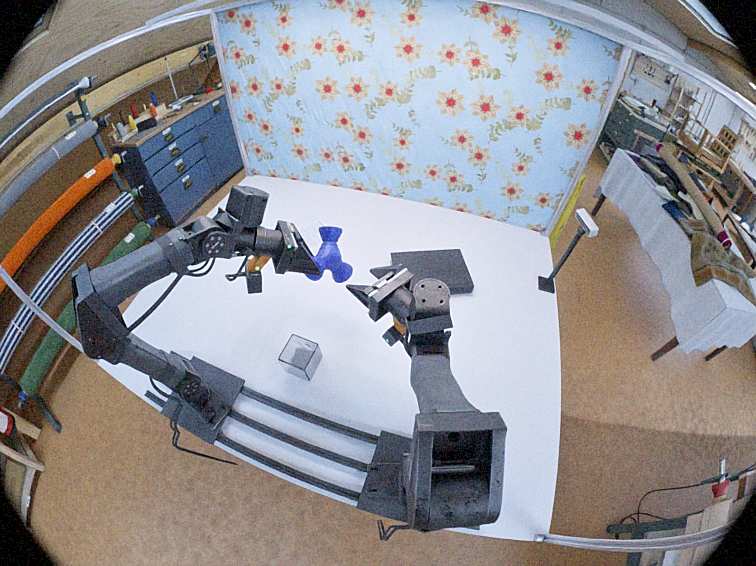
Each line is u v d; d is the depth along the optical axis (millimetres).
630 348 1563
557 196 972
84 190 1169
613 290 1874
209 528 953
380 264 982
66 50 723
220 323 822
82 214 2421
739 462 846
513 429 650
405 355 781
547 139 832
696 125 3583
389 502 530
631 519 910
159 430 1214
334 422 645
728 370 1357
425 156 1037
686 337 1186
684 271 1256
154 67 1704
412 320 474
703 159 2544
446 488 235
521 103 776
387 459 590
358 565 918
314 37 784
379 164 1121
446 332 472
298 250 577
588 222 693
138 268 361
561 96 710
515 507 529
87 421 1154
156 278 395
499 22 611
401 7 654
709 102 3012
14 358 1266
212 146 2230
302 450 617
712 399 1242
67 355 1392
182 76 2431
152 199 1936
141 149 1565
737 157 2920
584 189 2766
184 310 845
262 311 855
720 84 196
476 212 1154
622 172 1921
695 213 1347
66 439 1046
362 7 677
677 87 3231
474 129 899
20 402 848
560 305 1783
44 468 866
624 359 1516
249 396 673
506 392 712
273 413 669
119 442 1128
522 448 618
